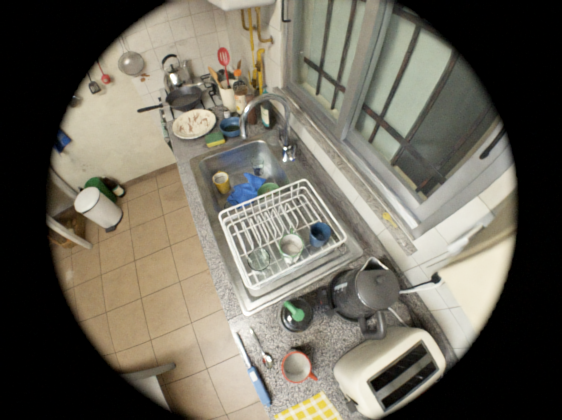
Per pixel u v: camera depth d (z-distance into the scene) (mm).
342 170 732
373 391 409
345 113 666
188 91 1304
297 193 862
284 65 880
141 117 1559
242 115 710
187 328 1393
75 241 1500
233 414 1120
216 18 1241
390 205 640
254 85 1169
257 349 614
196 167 983
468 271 126
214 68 1528
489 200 341
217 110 1217
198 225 831
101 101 1297
